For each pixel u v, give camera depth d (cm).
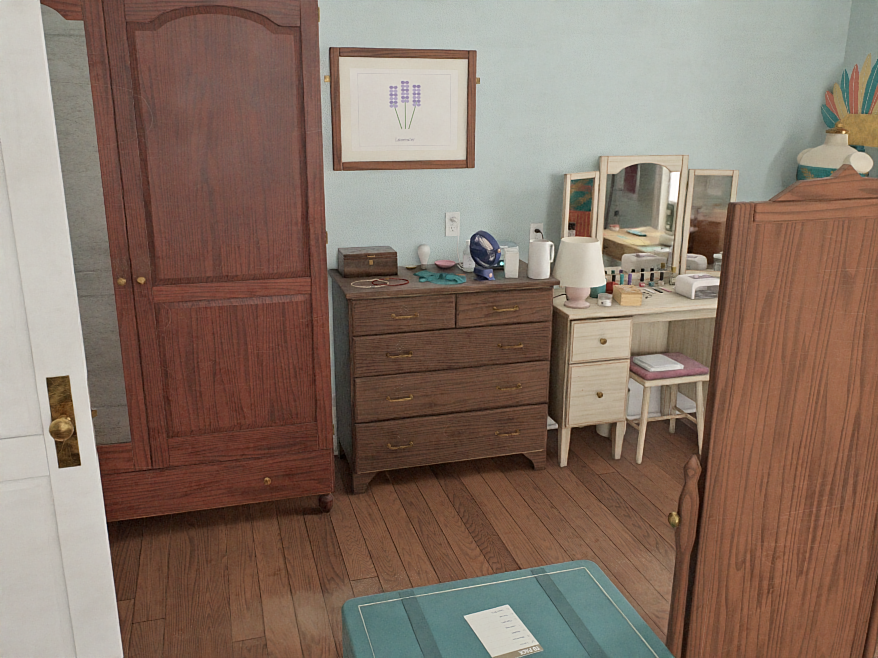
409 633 155.4
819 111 417.0
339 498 346.2
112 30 259.8
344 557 302.3
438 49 350.3
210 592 280.6
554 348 371.9
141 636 257.8
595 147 386.7
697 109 396.6
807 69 408.1
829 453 164.3
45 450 195.3
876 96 376.1
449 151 365.3
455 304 337.4
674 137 397.2
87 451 198.7
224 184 282.9
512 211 383.6
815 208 146.3
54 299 186.6
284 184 288.8
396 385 338.4
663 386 431.0
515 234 387.3
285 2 272.2
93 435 198.4
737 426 155.5
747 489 160.7
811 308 152.7
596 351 362.0
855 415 163.5
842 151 373.5
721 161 408.6
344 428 360.9
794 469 162.8
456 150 366.1
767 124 410.3
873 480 170.1
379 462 346.2
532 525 325.7
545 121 375.8
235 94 275.8
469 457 358.6
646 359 381.4
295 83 280.4
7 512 196.3
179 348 294.3
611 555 305.0
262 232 291.3
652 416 435.4
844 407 162.0
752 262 145.9
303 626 263.1
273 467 317.8
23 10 169.1
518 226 386.6
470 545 310.9
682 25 382.1
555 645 152.3
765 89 404.4
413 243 373.9
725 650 171.5
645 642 153.2
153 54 265.2
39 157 177.6
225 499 315.7
